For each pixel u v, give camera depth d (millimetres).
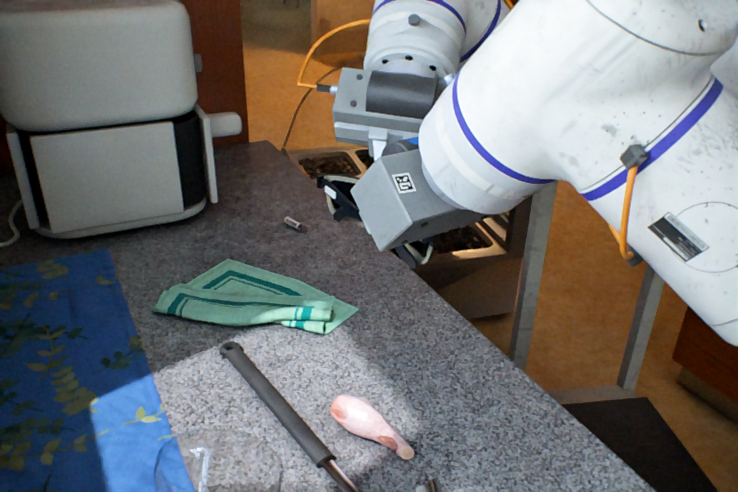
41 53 825
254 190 1140
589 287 2523
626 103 354
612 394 1763
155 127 929
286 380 705
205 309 794
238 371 707
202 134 993
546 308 2388
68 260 913
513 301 2305
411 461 609
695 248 369
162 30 877
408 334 783
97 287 855
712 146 353
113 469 591
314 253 950
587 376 2058
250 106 4465
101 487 574
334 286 873
